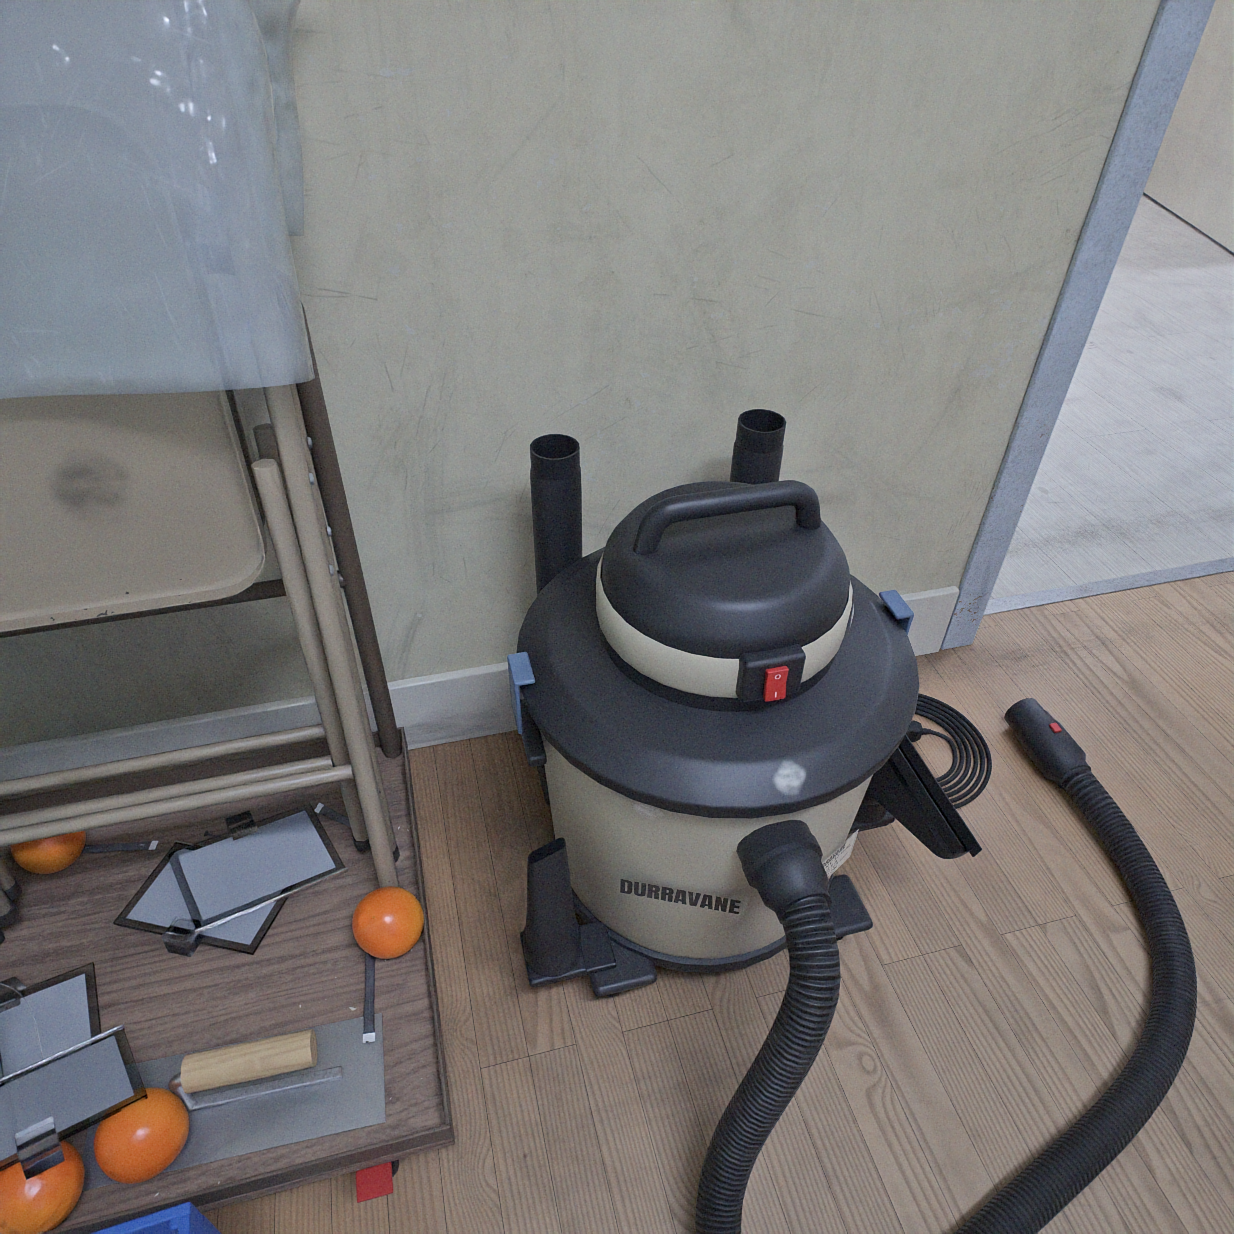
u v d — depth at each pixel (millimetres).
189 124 661
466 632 1296
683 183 963
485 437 1100
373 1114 879
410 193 902
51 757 1232
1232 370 2419
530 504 1181
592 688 883
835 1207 944
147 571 818
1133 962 1152
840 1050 1065
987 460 1336
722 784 814
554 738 868
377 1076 906
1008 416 1291
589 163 926
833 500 1310
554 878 937
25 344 686
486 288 983
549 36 845
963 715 1460
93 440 739
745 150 957
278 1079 896
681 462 1198
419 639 1282
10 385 700
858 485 1303
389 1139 865
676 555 842
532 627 972
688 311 1060
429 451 1093
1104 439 2139
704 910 969
